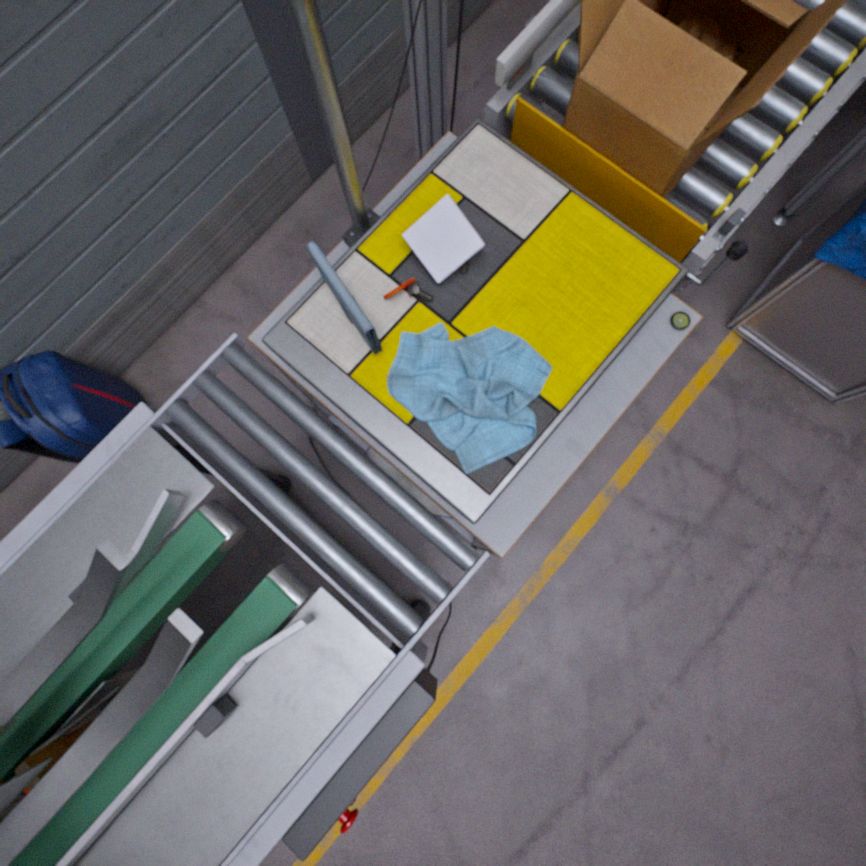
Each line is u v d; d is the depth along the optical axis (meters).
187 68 1.271
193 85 1.310
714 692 1.551
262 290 1.834
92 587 0.646
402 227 0.931
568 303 0.895
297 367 0.889
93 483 0.869
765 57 0.887
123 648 0.815
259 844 0.764
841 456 1.668
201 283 1.798
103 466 0.878
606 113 0.820
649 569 1.621
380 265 0.918
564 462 0.946
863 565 1.605
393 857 1.496
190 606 1.642
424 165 1.067
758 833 1.481
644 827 1.491
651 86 0.770
